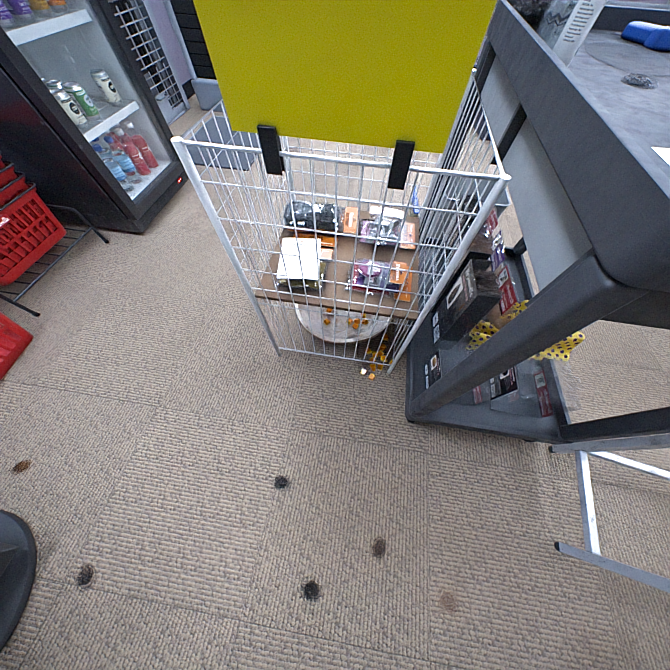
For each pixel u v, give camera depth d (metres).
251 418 0.922
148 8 1.745
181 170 1.517
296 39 0.253
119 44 1.077
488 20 0.225
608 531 0.784
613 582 0.724
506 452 0.890
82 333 1.076
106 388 0.960
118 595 0.679
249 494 0.804
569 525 0.789
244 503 0.791
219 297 1.196
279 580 0.704
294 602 0.683
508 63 0.474
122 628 0.649
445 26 0.231
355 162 0.345
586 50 0.518
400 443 0.894
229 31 0.256
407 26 0.235
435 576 0.719
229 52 0.269
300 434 0.899
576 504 0.818
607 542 0.770
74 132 0.969
